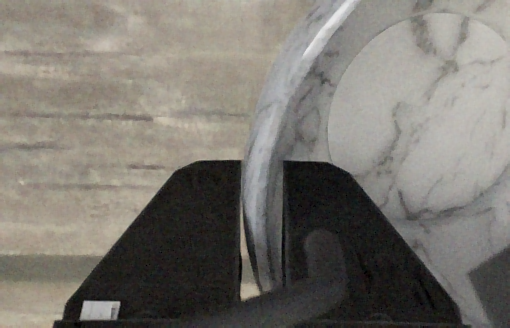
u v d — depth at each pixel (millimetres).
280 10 456
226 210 329
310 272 170
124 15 455
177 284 305
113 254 314
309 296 162
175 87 467
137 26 457
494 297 162
